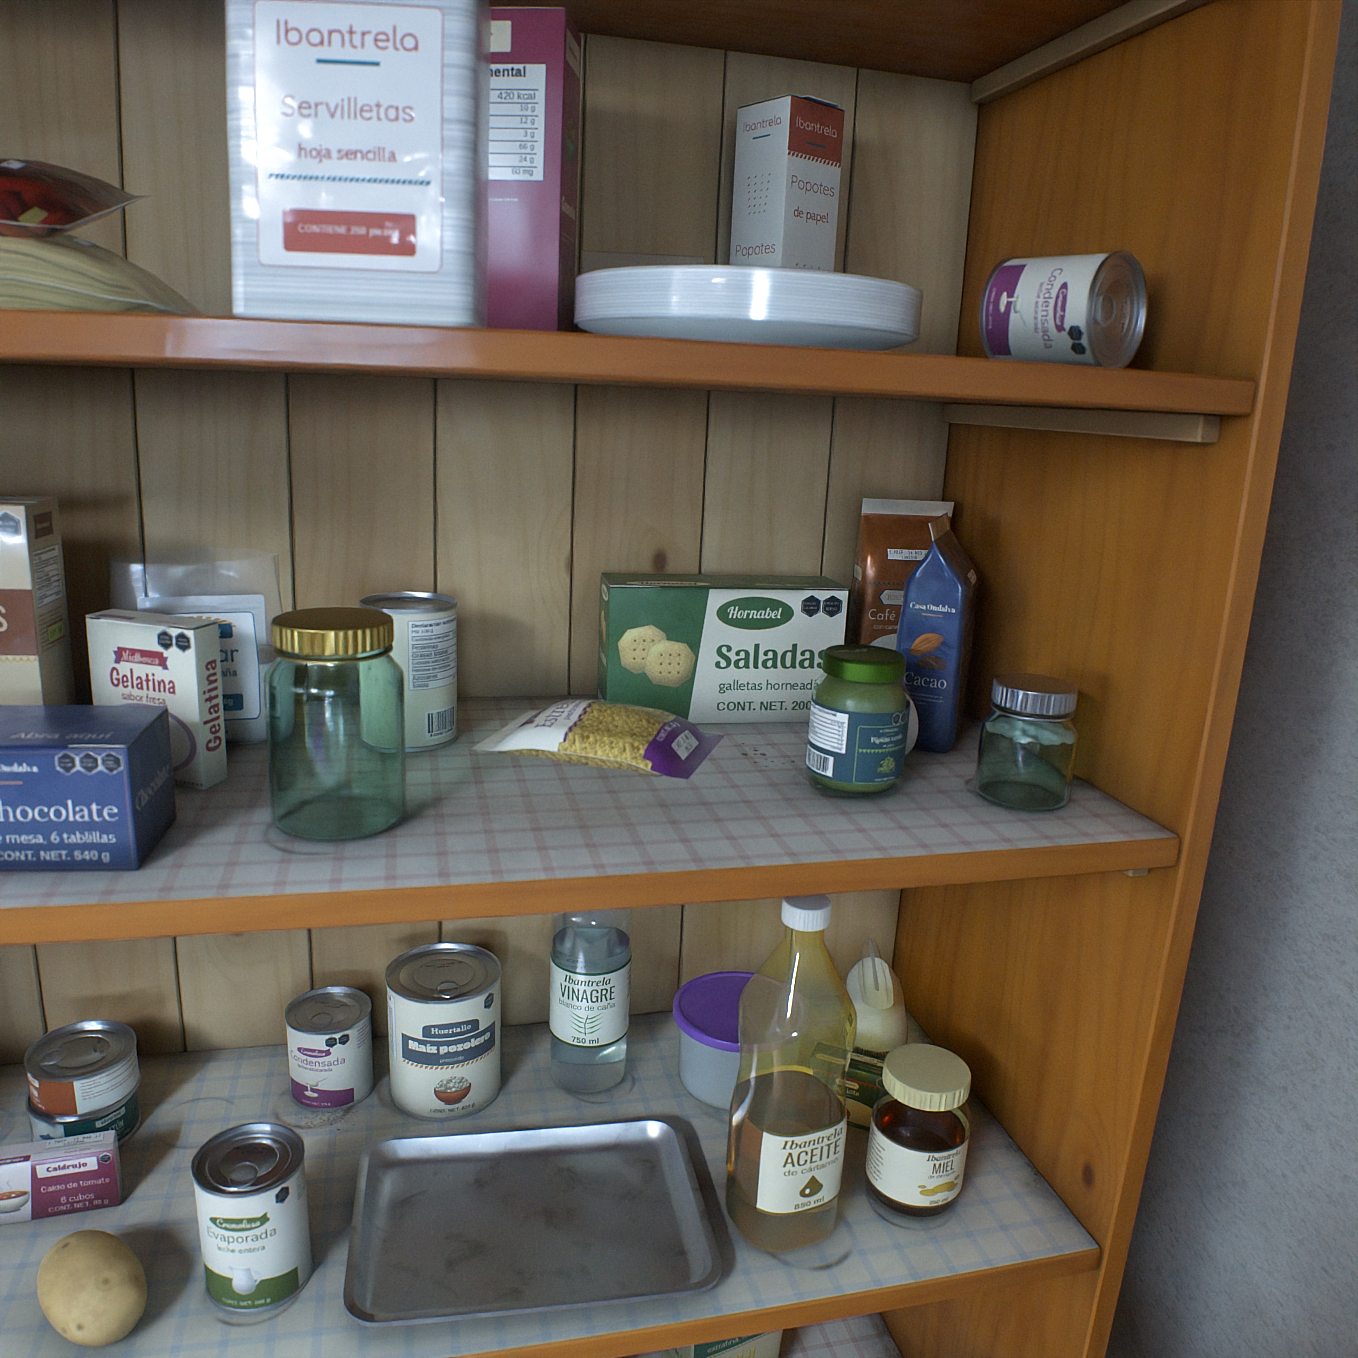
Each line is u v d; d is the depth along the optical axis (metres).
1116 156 0.765
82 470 0.848
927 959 1.078
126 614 0.722
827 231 0.872
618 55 0.865
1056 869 0.696
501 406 0.914
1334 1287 0.962
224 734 0.735
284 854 0.629
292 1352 0.679
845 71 0.910
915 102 0.931
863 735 0.742
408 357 0.526
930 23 0.792
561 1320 0.717
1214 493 0.681
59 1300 0.658
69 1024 0.891
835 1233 0.807
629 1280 0.753
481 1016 0.910
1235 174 0.653
